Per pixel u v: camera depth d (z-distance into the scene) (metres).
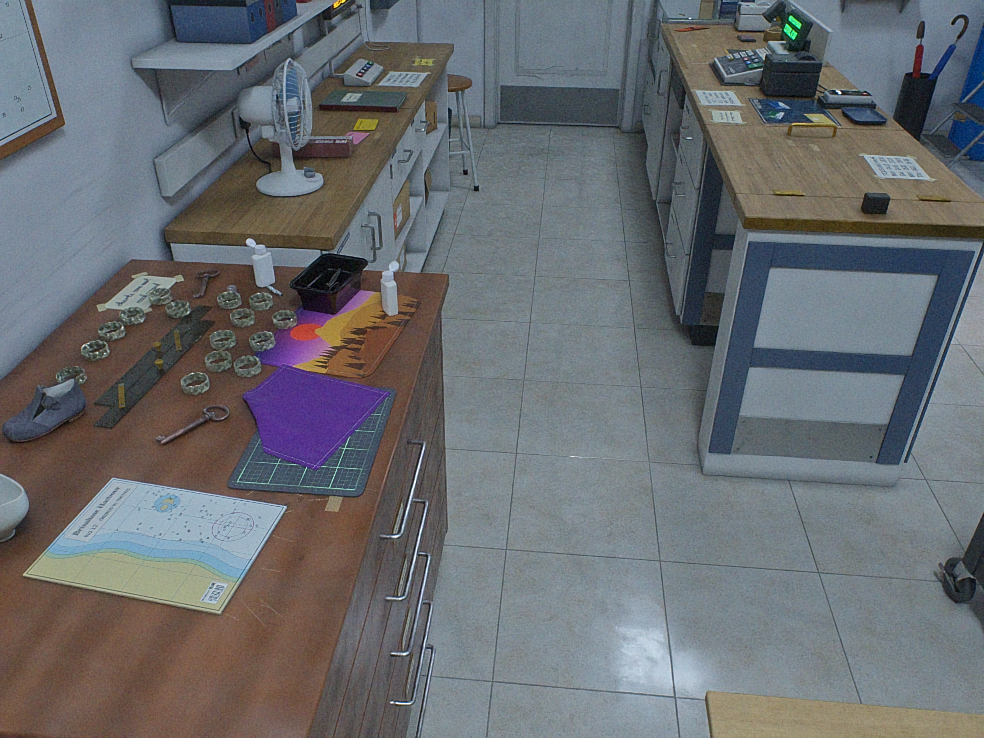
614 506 2.556
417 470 1.515
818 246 2.212
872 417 2.500
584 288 3.803
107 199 1.894
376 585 1.370
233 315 1.727
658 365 3.245
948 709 1.961
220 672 1.000
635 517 2.515
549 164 5.262
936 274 2.231
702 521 2.501
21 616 1.071
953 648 2.110
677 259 3.384
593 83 5.796
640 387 3.115
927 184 2.381
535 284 3.835
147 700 0.967
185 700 0.968
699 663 2.069
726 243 3.112
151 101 2.070
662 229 4.097
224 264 1.962
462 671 2.047
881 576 2.316
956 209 2.220
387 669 1.515
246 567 1.139
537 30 5.642
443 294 1.846
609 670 2.050
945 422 2.933
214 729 0.936
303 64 3.149
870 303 2.297
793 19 3.385
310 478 1.301
